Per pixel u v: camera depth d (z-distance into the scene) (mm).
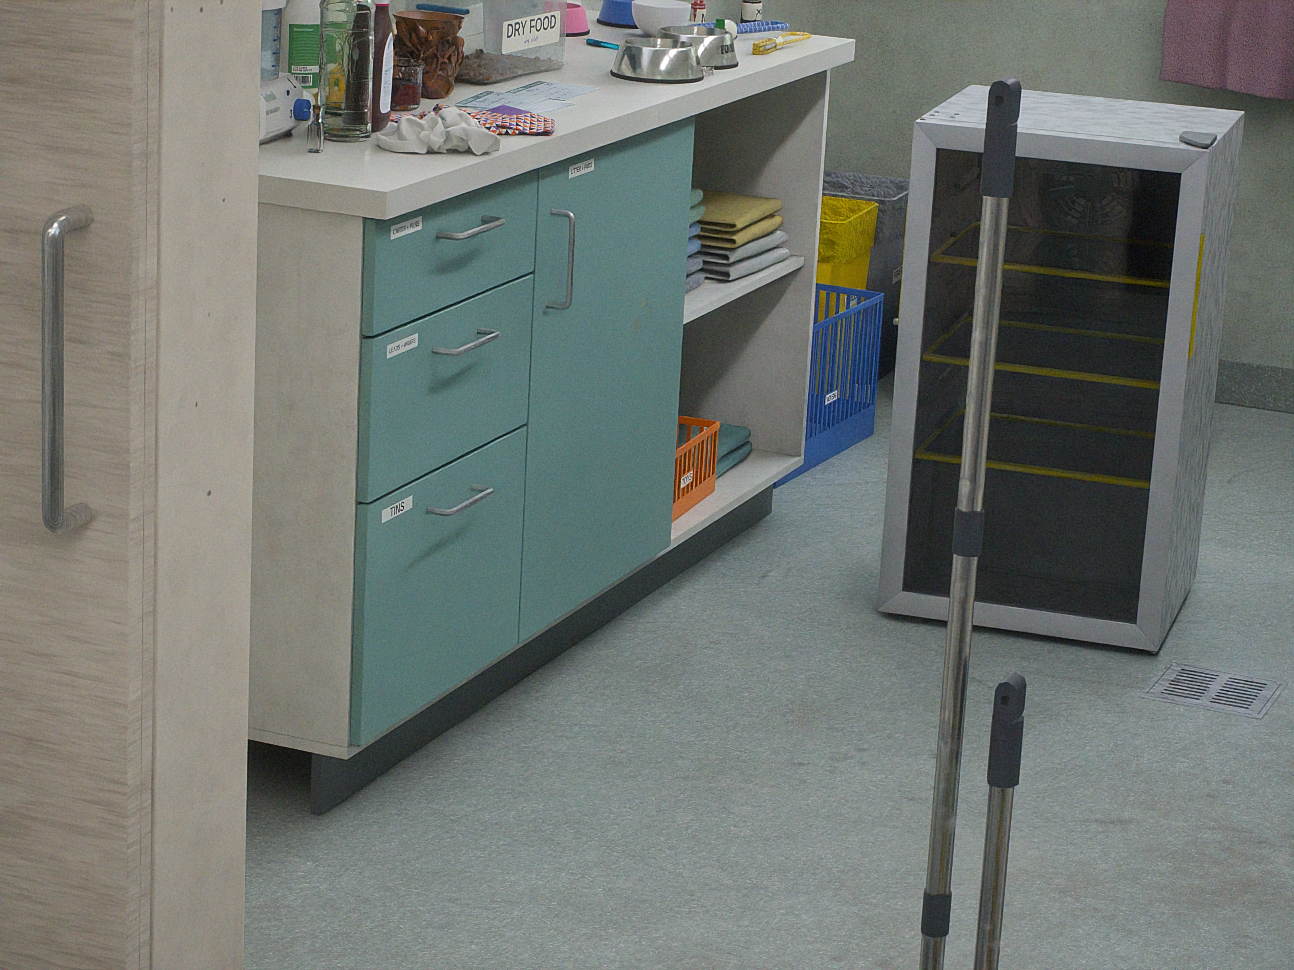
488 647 4745
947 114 5297
